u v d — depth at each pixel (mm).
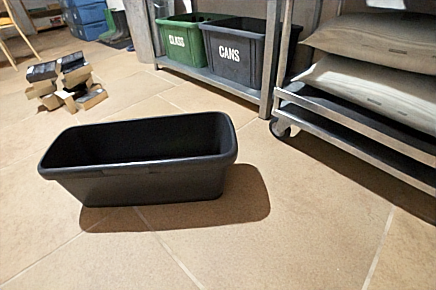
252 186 670
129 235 546
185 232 555
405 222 526
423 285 402
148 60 1585
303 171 709
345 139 594
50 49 2506
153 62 1452
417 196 590
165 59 1390
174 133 660
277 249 508
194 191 586
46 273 453
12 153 825
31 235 531
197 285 450
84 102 1065
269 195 641
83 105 1061
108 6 2552
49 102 1071
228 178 700
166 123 635
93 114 1051
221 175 550
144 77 1392
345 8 802
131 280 452
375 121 553
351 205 590
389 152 542
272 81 841
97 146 657
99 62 1764
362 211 570
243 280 453
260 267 475
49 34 3711
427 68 404
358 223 541
